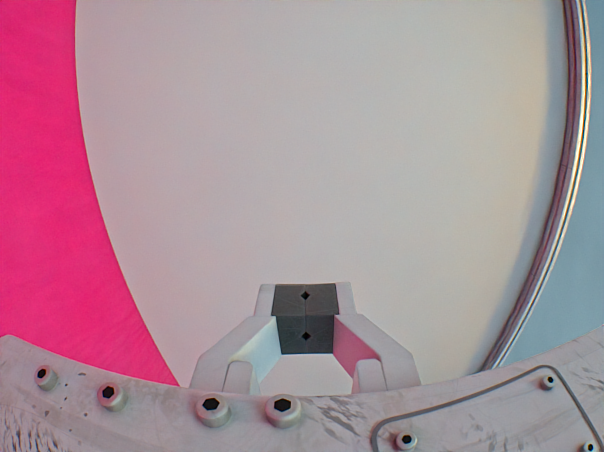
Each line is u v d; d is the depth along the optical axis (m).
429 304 0.594
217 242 0.527
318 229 0.512
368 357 0.063
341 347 0.075
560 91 0.367
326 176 0.469
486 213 0.493
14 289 0.257
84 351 0.397
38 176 0.320
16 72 0.226
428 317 0.612
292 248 0.530
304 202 0.490
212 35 0.366
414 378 0.052
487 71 0.374
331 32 0.366
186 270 0.559
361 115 0.424
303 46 0.377
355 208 0.494
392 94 0.407
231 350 0.062
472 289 0.577
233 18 0.355
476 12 0.327
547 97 0.378
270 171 0.467
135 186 0.478
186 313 0.614
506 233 0.512
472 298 0.590
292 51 0.381
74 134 0.402
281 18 0.357
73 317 0.387
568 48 0.320
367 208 0.493
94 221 0.479
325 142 0.444
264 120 0.430
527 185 0.463
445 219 0.500
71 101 0.378
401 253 0.533
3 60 0.191
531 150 0.430
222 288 0.576
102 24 0.336
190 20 0.352
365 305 0.592
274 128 0.435
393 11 0.345
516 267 0.552
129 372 0.530
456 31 0.349
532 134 0.416
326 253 0.534
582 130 0.366
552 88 0.368
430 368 0.711
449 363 0.705
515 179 0.459
